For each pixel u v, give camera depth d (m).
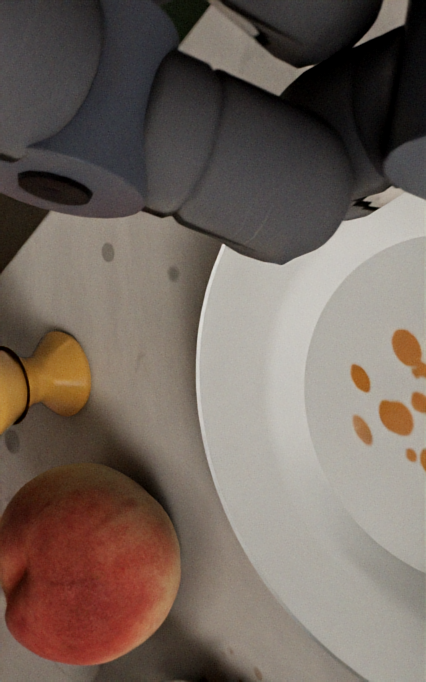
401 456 0.278
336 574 0.292
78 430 0.408
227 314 0.307
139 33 0.069
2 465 0.460
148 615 0.328
